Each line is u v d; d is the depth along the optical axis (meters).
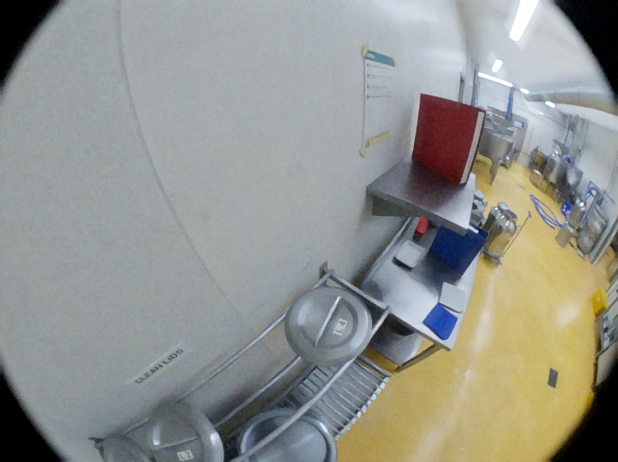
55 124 0.071
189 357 0.364
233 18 0.155
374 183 0.662
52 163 0.085
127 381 0.233
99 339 0.180
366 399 1.015
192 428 0.267
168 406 0.296
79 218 0.134
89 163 0.126
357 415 0.837
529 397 0.580
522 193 3.292
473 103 4.052
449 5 0.647
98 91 0.098
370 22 0.309
